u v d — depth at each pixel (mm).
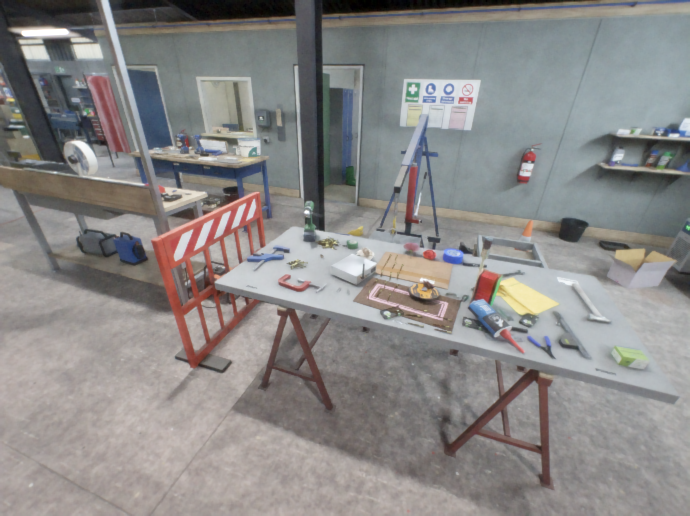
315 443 1661
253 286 1590
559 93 3742
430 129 4391
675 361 2264
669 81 3385
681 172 3501
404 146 4611
